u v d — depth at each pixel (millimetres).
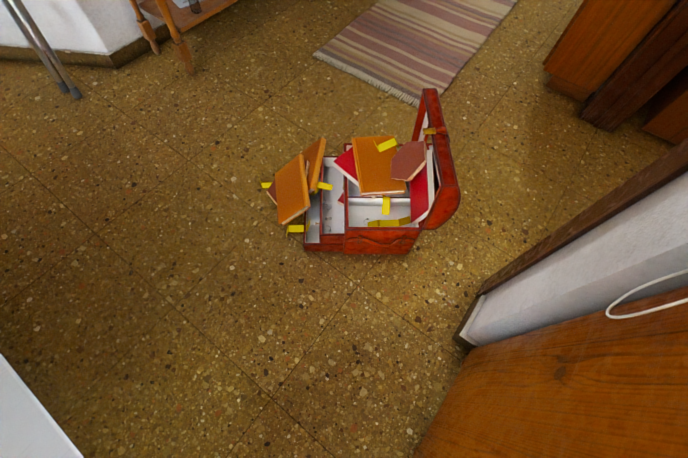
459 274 1039
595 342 428
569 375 434
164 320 948
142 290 988
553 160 1272
